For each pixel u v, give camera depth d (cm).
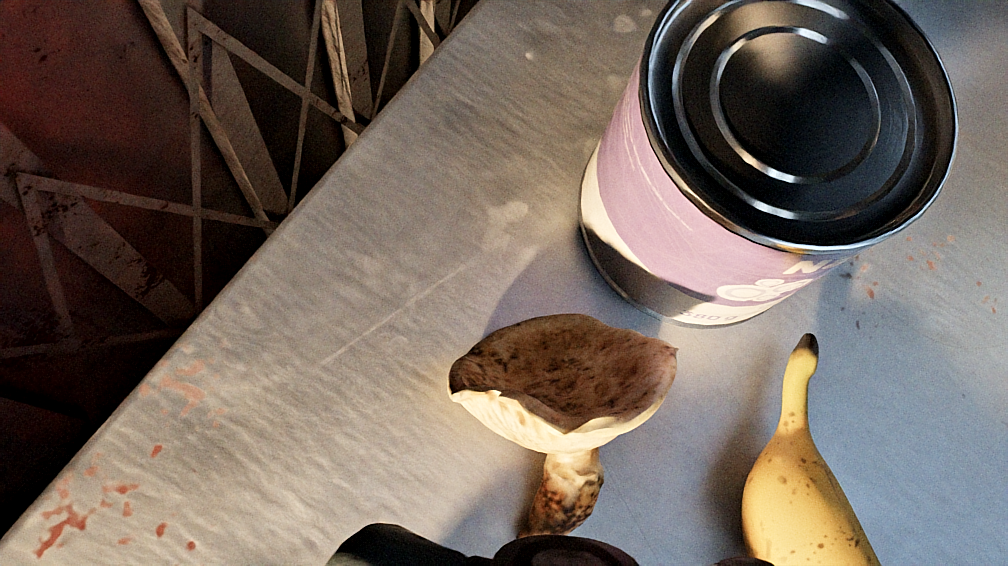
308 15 53.7
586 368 22.5
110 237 44.7
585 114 27.1
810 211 18.5
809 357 23.6
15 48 34.0
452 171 26.0
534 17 28.1
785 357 25.4
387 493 22.8
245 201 63.1
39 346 44.9
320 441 23.0
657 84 19.0
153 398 22.8
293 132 63.0
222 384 23.2
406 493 22.9
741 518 23.8
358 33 56.1
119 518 21.8
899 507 24.4
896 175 19.0
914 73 20.0
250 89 53.1
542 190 26.1
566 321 24.2
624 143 20.3
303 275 24.4
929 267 26.9
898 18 20.1
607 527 23.2
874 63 19.9
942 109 19.6
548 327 24.1
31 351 44.5
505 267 25.2
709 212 17.9
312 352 23.7
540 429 19.7
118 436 22.4
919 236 27.2
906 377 25.7
